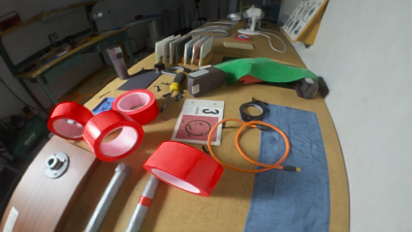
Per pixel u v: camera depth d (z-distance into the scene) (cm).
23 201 16.3
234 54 73.0
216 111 41.6
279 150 33.0
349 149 30.0
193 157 20.4
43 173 22.3
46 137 121.6
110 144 31.0
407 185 10.9
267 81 53.5
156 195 25.6
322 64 51.5
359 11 23.5
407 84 14.3
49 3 84.0
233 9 389.6
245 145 34.2
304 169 29.2
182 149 21.0
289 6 104.3
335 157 31.1
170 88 47.3
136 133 30.3
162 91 48.4
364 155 24.2
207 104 43.6
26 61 95.8
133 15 235.7
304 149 33.0
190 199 25.4
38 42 102.1
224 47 80.1
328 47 45.9
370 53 24.0
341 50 37.3
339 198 23.6
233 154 32.6
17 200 15.8
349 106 33.4
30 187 19.2
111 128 24.4
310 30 54.9
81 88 171.9
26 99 112.9
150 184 25.3
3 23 42.4
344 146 32.4
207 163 20.7
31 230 12.4
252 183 27.7
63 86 163.2
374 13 18.1
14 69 82.0
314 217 21.4
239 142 34.8
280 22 146.4
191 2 360.4
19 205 15.2
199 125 38.0
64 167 23.8
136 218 20.5
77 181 22.6
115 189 23.9
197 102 44.2
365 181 21.2
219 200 25.4
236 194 26.2
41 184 20.4
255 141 35.0
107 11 176.3
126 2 200.3
